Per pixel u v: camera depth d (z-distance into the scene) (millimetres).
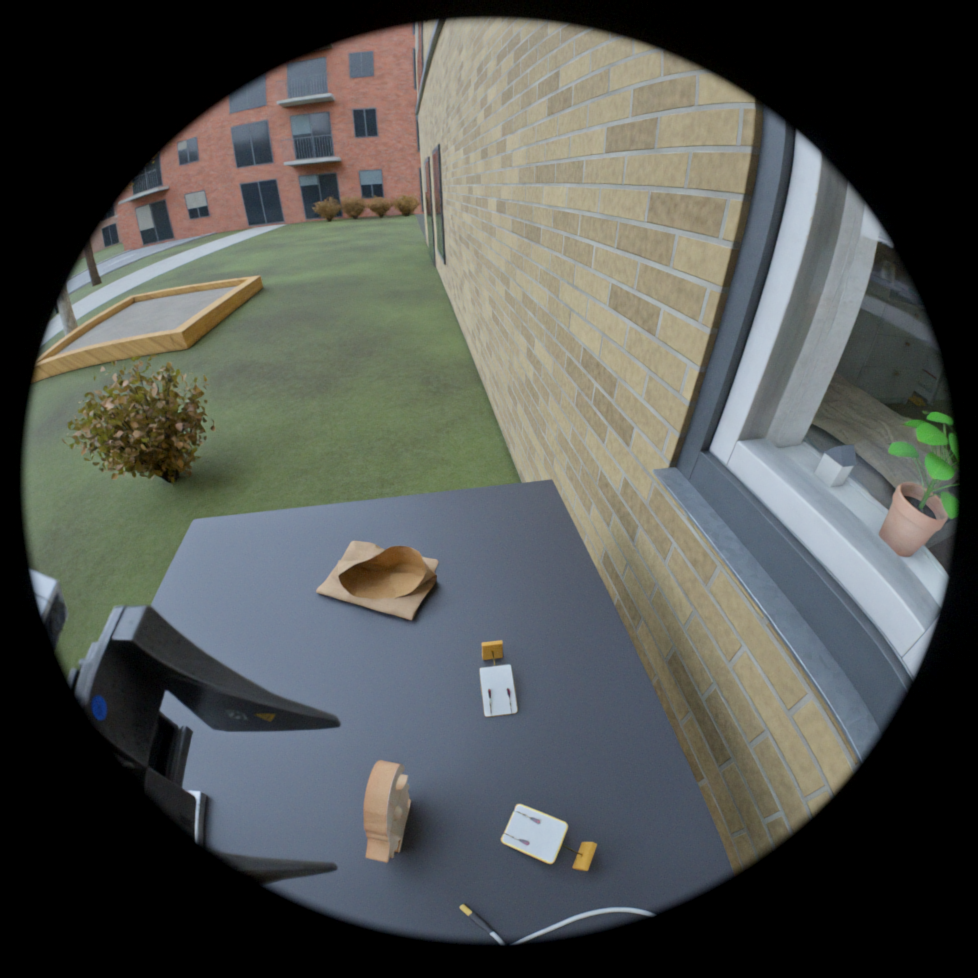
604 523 1138
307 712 203
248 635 659
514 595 731
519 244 1657
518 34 1219
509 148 1599
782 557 547
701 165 565
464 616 696
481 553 811
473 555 807
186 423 1954
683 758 508
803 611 513
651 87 626
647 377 832
